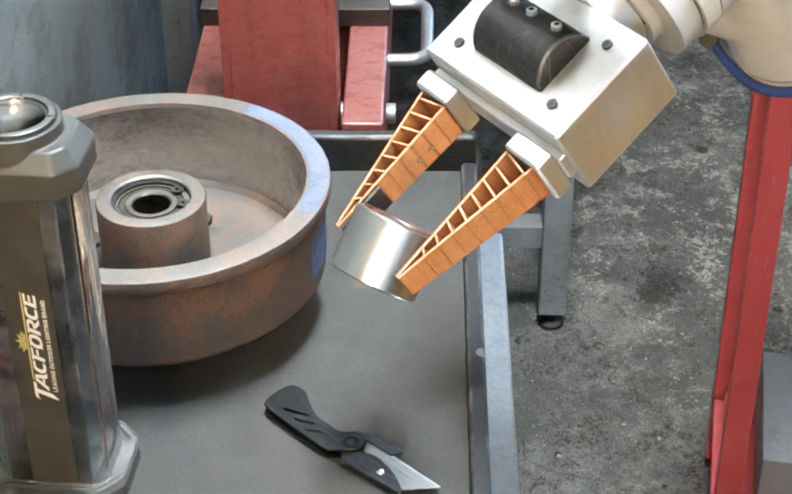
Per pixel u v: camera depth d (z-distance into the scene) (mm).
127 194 1070
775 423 2085
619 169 3100
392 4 1871
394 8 1874
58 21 1886
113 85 2221
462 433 994
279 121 1112
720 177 3075
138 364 990
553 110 856
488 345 1141
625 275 2807
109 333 978
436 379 1038
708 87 3373
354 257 876
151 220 1033
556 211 2545
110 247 1047
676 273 2811
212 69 1635
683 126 3237
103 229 1045
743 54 1033
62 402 666
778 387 2147
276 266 998
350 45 1679
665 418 2486
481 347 1053
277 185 1129
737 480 1973
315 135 1240
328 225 1189
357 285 1125
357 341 1072
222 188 1160
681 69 3440
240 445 985
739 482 1974
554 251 2587
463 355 1059
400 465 962
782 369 2179
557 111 855
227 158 1148
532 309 2723
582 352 2624
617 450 2425
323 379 1039
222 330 992
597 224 2940
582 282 2790
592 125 858
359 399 1022
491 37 885
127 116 1134
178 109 1136
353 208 910
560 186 873
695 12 881
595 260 2847
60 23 1896
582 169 871
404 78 3412
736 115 3274
